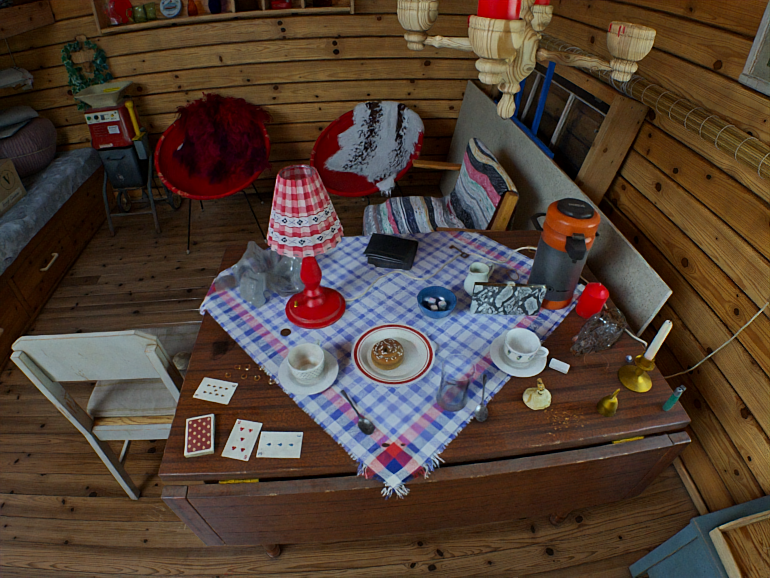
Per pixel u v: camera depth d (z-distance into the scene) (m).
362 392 0.935
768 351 1.120
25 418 1.640
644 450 0.857
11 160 2.256
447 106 2.913
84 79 2.412
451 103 2.901
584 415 0.891
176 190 2.348
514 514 1.006
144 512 1.386
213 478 0.792
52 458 1.511
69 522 1.327
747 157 1.064
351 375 0.971
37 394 1.741
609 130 1.626
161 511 1.395
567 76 1.918
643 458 0.885
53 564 1.208
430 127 3.006
